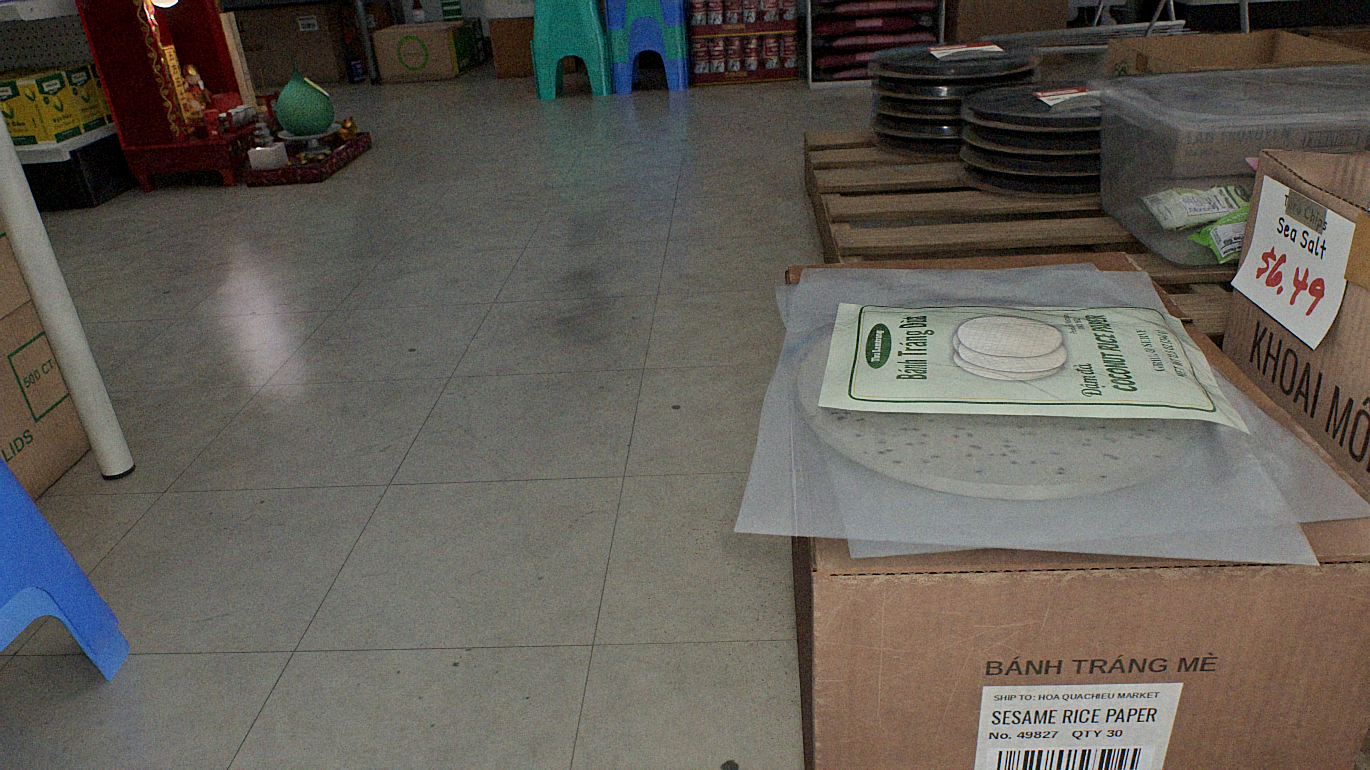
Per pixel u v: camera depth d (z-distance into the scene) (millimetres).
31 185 2573
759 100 3296
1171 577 498
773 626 951
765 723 841
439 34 4051
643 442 1287
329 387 1500
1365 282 589
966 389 593
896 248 1553
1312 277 647
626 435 1307
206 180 2798
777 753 810
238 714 888
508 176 2594
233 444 1355
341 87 4174
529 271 1913
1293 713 538
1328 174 723
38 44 2781
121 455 1284
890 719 554
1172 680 530
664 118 3131
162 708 901
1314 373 656
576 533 1112
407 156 2891
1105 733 552
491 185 2522
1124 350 622
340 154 2797
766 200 2239
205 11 2851
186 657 963
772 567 1033
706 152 2687
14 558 841
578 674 909
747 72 3575
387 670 929
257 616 1014
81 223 2472
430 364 1552
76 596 909
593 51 3481
